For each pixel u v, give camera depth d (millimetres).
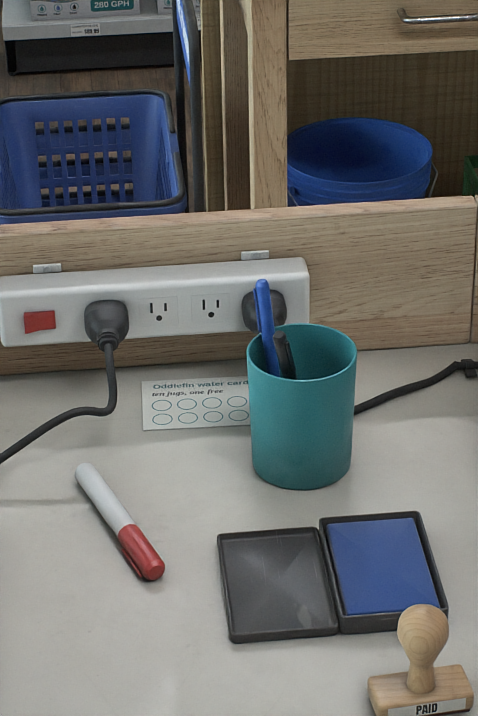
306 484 1331
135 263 1433
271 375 1286
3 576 1256
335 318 1478
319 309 1472
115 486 1344
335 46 2536
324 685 1157
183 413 1423
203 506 1321
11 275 1427
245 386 1454
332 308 1473
